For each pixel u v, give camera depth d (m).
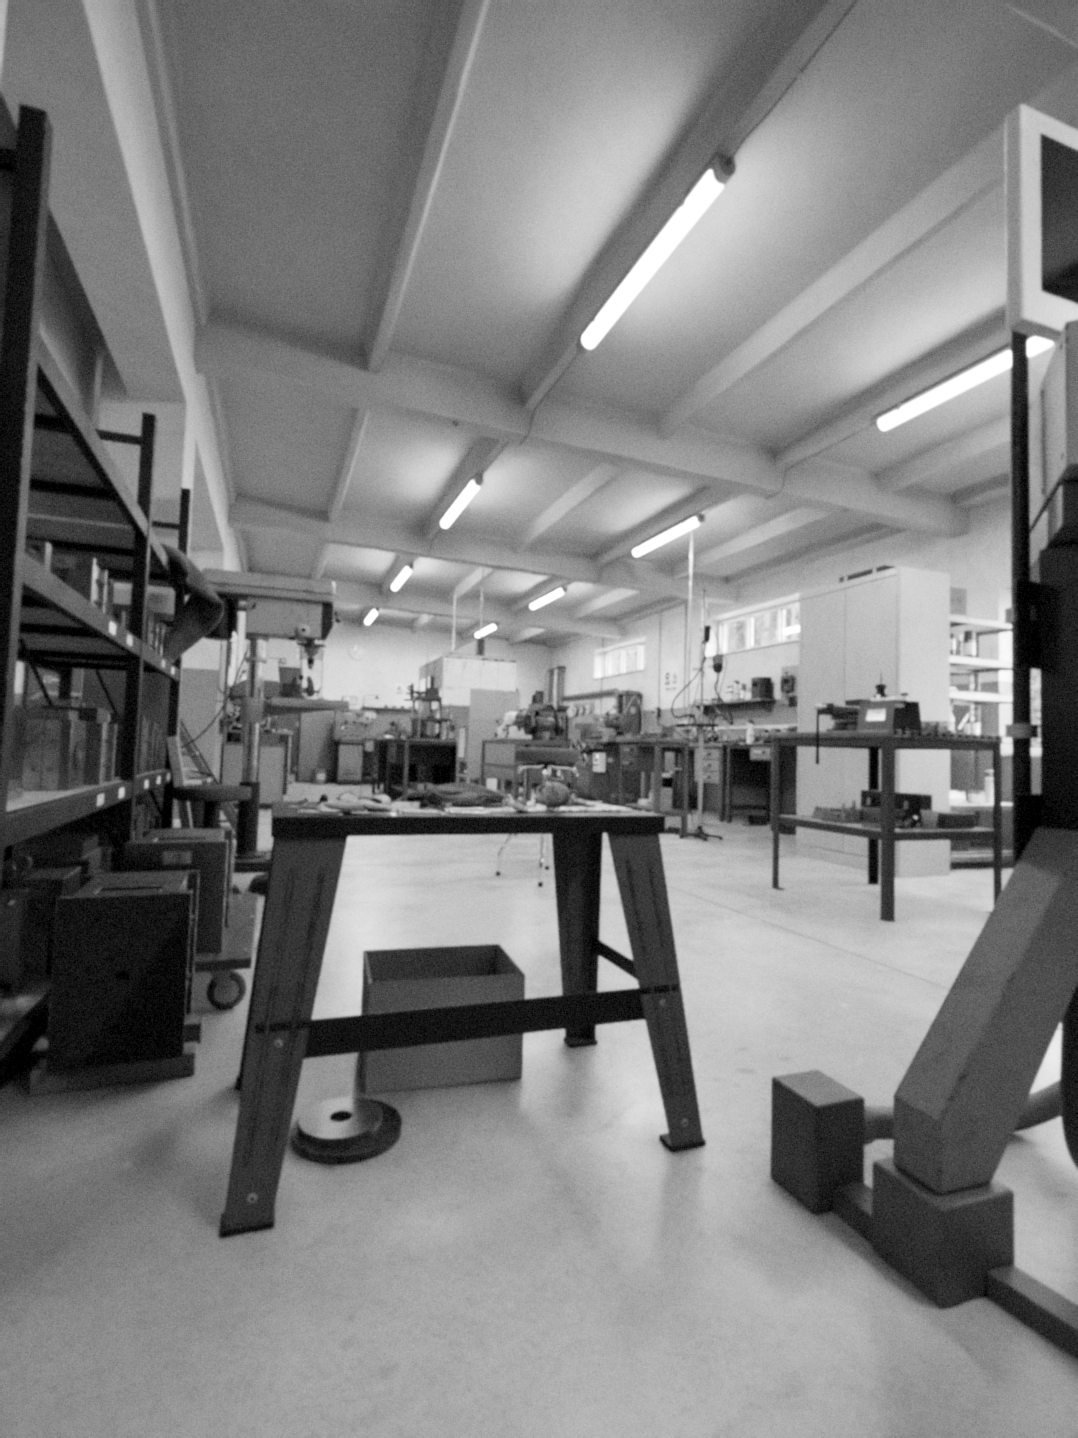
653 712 10.291
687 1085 1.319
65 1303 0.900
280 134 2.735
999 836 3.415
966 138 2.576
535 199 2.978
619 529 7.134
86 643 2.507
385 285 3.461
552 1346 0.858
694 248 3.204
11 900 1.709
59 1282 0.934
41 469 2.015
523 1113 1.404
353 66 2.444
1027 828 1.172
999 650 5.505
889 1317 0.918
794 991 2.184
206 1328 0.869
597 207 3.001
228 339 3.894
